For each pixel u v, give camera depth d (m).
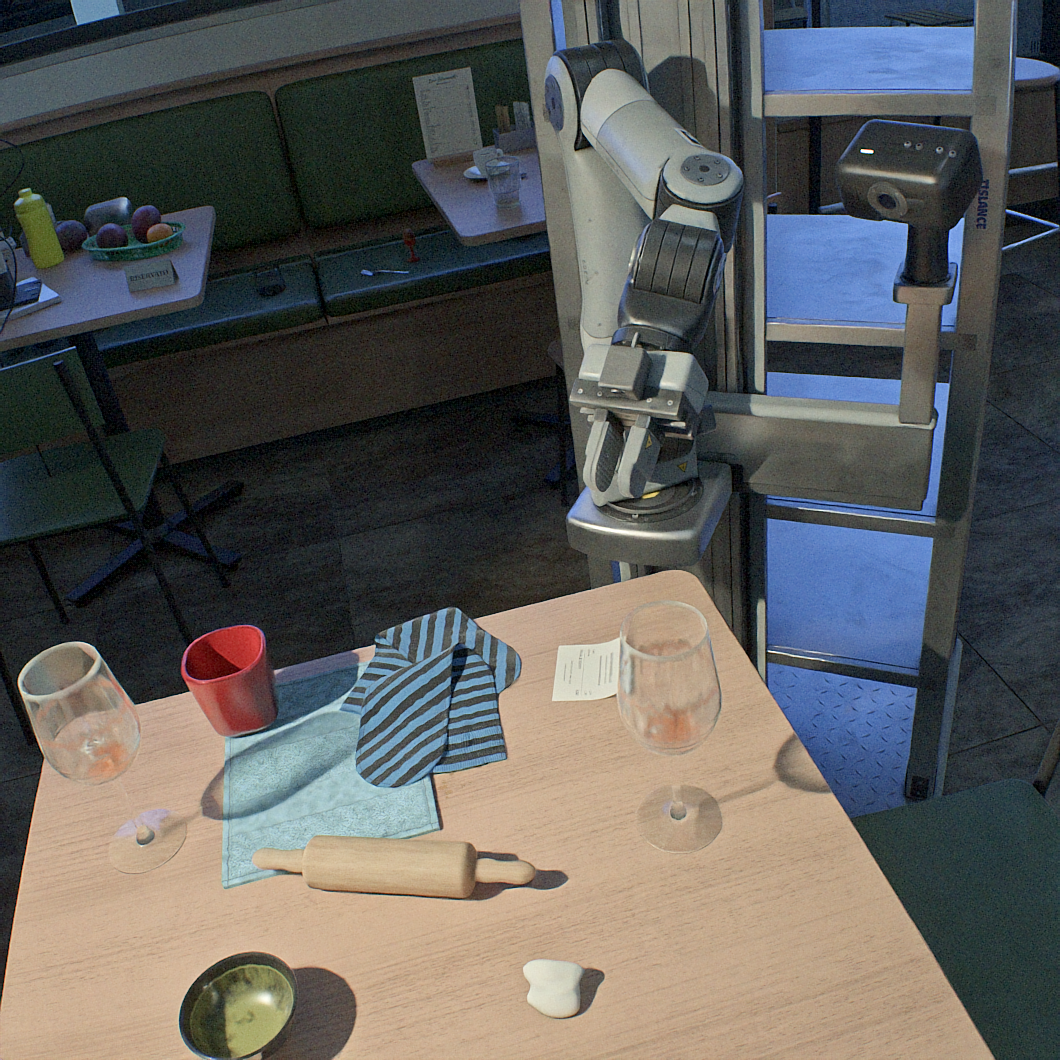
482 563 2.494
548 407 3.116
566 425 2.930
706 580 1.496
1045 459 2.540
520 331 3.049
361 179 3.109
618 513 1.226
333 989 0.769
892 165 0.931
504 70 3.067
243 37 2.890
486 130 3.129
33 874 0.895
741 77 1.089
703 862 0.819
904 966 0.722
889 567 1.653
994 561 2.247
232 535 2.751
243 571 2.603
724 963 0.745
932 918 1.078
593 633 1.064
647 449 0.814
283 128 3.013
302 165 3.057
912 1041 0.676
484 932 0.793
